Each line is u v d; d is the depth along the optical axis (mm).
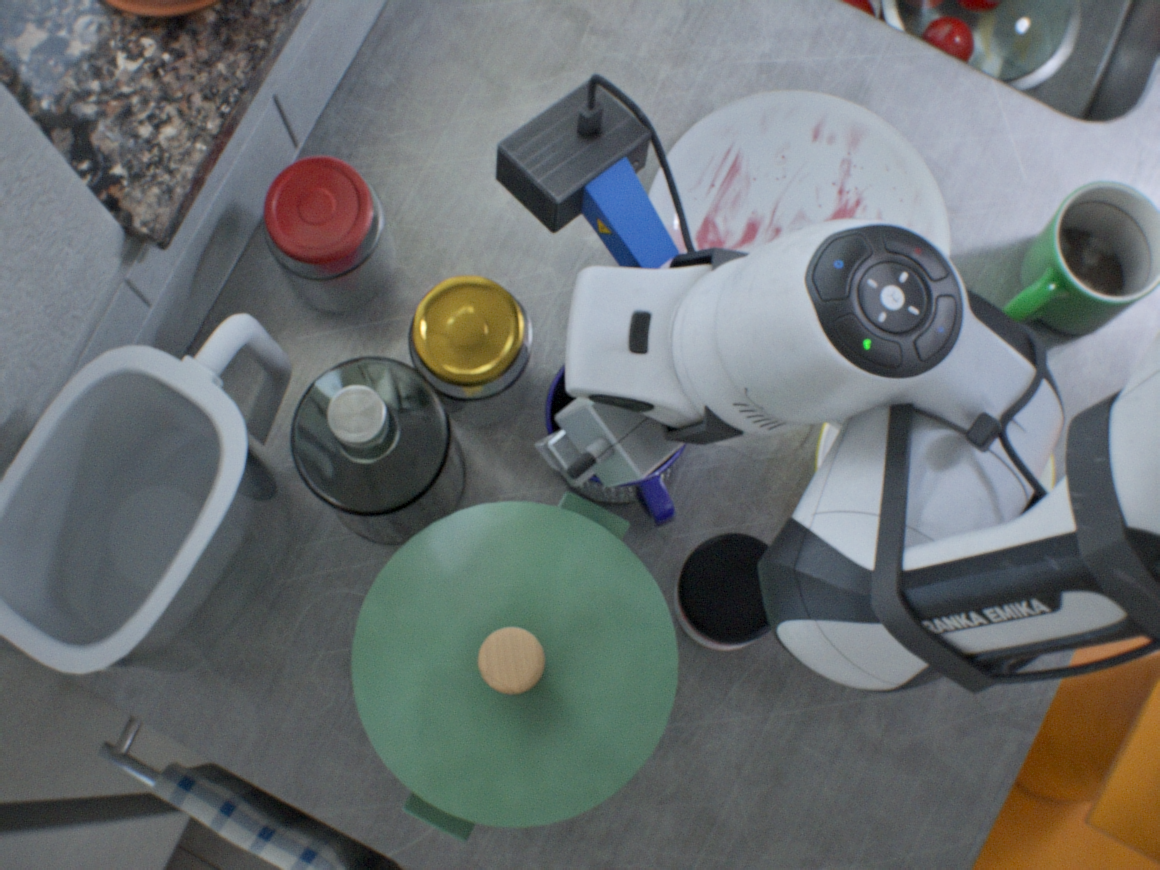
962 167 1165
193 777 1202
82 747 1374
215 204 1063
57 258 890
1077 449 654
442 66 1179
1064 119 1171
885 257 748
